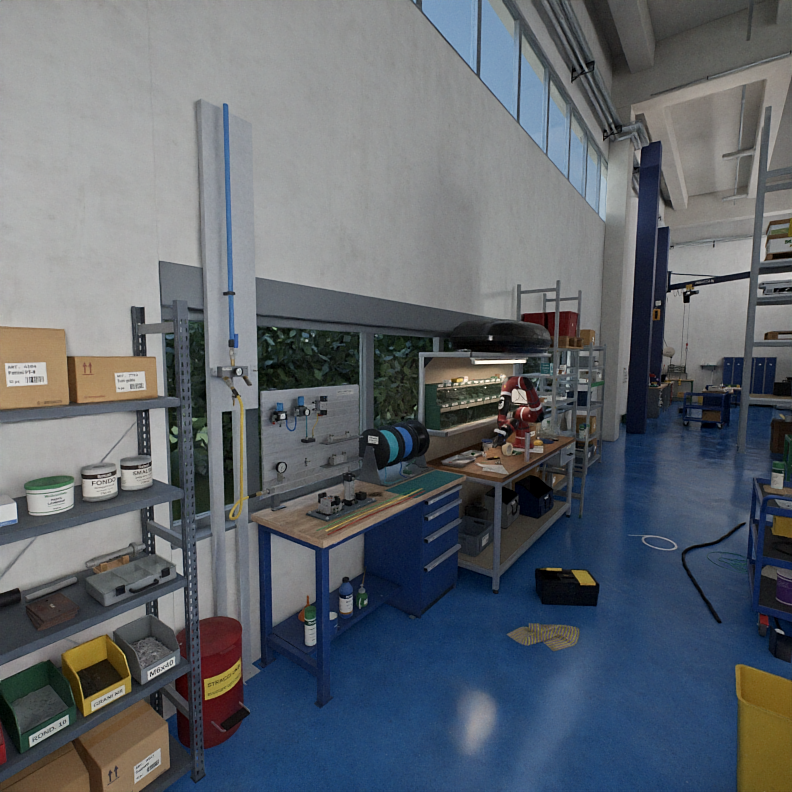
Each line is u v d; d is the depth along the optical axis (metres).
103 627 1.886
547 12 5.415
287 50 2.474
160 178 1.966
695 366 17.202
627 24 7.215
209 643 2.004
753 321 7.923
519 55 5.104
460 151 4.091
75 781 1.496
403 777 1.848
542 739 2.035
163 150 1.970
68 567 1.769
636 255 9.879
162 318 2.093
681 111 10.569
